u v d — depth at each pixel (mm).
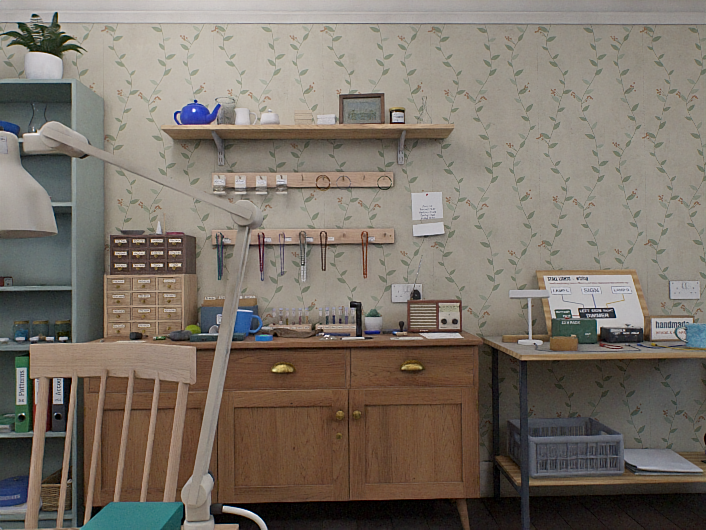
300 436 2231
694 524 2352
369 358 2257
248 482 2221
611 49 2731
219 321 2364
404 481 2239
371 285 2676
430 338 2265
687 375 2712
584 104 2722
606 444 2324
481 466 2662
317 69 2688
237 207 546
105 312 2413
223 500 2210
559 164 2713
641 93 2732
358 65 2694
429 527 2348
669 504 2556
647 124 2730
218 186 2596
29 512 1238
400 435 2242
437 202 2691
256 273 2661
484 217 2698
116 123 2655
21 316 2601
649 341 2414
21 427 2334
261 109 2676
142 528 626
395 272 2681
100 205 2586
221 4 2681
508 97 2712
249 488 2214
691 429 2708
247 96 2676
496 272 2695
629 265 2714
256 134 2571
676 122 2734
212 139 2667
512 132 2710
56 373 1300
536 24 2723
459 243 2692
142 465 2211
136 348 1286
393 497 2230
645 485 2679
